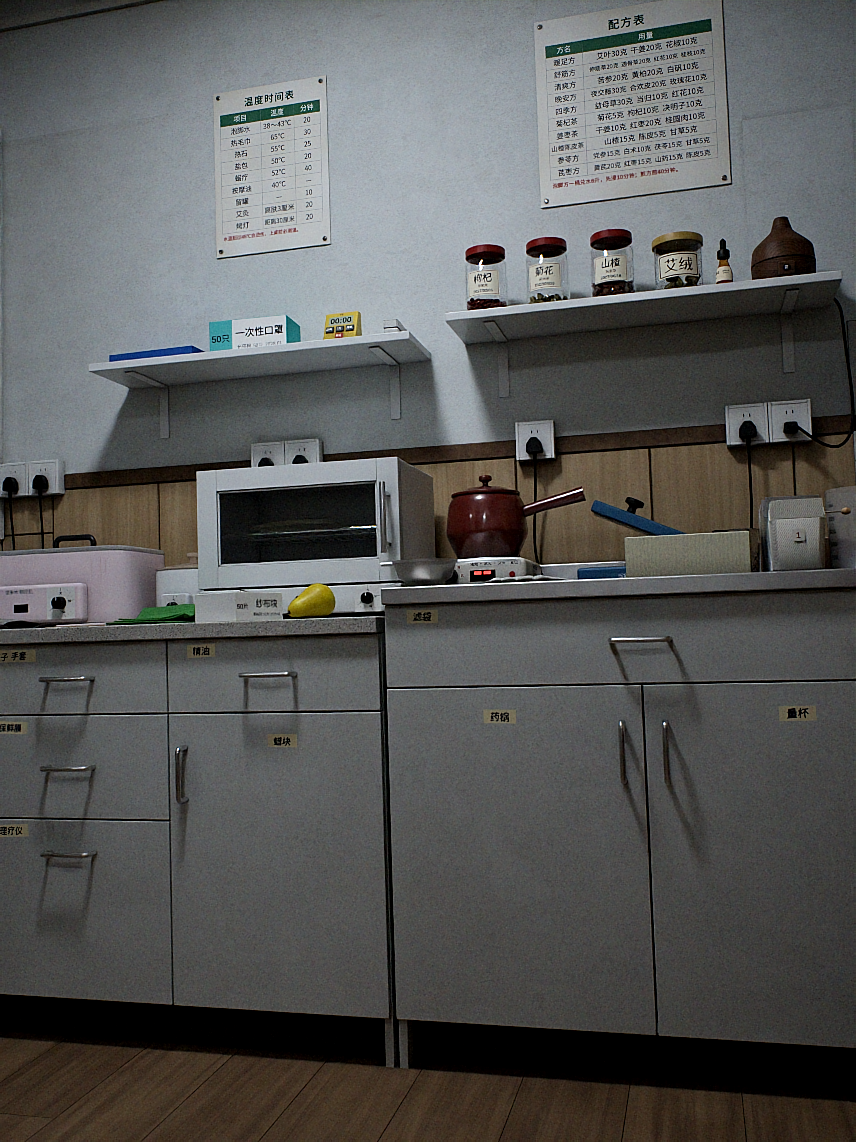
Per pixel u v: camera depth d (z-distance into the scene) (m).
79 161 2.755
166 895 1.987
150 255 2.690
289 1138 1.629
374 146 2.552
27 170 2.794
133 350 2.688
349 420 2.533
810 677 1.721
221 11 2.673
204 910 1.967
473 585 1.854
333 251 2.565
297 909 1.921
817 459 2.259
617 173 2.396
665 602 1.785
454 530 2.212
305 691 1.938
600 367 2.389
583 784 1.804
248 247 2.617
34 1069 1.923
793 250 2.136
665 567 1.929
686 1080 1.789
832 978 1.691
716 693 1.757
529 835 1.823
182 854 1.983
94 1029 2.069
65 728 2.058
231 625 1.965
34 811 2.066
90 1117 1.722
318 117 2.587
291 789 1.935
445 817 1.861
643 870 1.772
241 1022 1.994
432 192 2.509
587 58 2.426
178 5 2.705
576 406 2.398
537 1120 1.662
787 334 2.286
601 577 2.216
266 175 2.614
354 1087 1.804
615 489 2.363
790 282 2.102
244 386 2.606
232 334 2.461
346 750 1.913
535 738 1.828
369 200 2.548
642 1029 1.760
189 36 2.692
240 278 2.623
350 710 1.916
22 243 2.787
